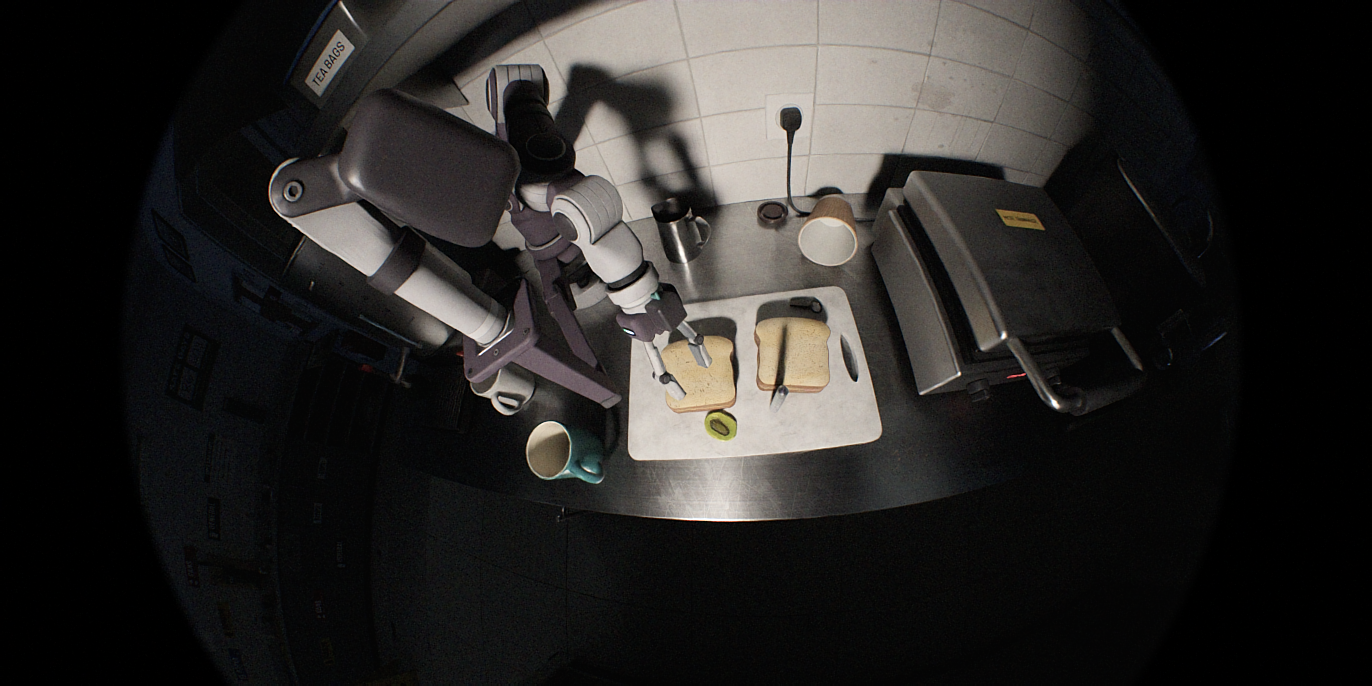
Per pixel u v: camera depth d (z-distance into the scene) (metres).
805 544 0.996
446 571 1.251
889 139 0.384
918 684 0.495
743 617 0.924
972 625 0.596
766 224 0.531
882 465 0.326
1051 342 0.175
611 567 1.125
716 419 0.392
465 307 0.129
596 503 0.397
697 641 0.913
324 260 0.232
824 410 0.366
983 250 0.208
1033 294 0.175
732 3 0.225
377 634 1.076
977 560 0.727
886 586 0.827
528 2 0.200
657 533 1.152
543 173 0.152
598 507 0.394
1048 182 0.313
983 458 0.281
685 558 1.082
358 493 1.472
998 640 0.493
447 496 1.463
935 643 0.629
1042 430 0.255
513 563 1.212
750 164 0.482
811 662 0.765
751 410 0.391
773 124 0.393
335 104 0.104
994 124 0.273
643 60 0.307
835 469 0.341
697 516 0.360
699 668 0.853
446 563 1.274
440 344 0.476
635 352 0.472
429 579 1.244
